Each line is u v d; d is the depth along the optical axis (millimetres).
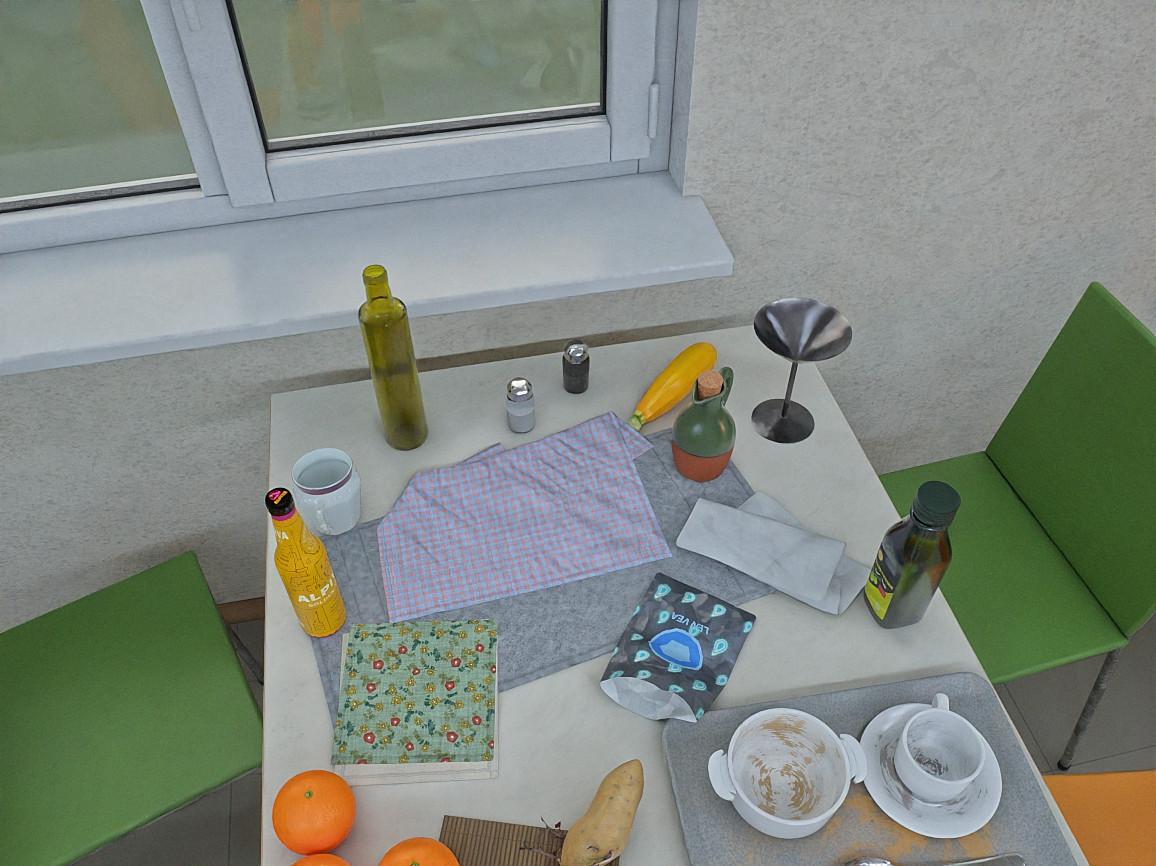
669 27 1310
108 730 1309
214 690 1352
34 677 1366
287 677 1058
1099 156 1535
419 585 1135
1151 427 1317
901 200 1520
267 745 1002
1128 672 1863
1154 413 1310
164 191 1363
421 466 1274
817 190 1473
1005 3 1302
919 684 1027
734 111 1343
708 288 1573
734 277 1567
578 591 1130
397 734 1004
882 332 1735
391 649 1074
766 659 1068
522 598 1123
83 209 1337
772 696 1037
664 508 1215
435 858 850
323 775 912
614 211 1404
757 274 1573
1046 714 1804
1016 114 1442
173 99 1242
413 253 1336
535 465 1264
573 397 1362
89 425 1515
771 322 1236
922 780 909
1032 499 1548
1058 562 1491
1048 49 1369
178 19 1150
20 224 1322
